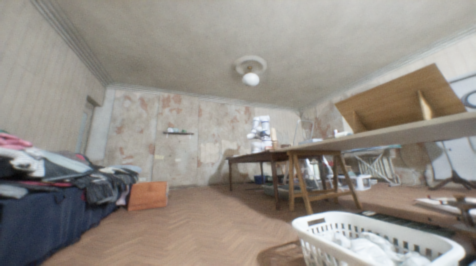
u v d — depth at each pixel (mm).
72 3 1775
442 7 1969
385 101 799
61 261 752
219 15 1974
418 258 472
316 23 2133
